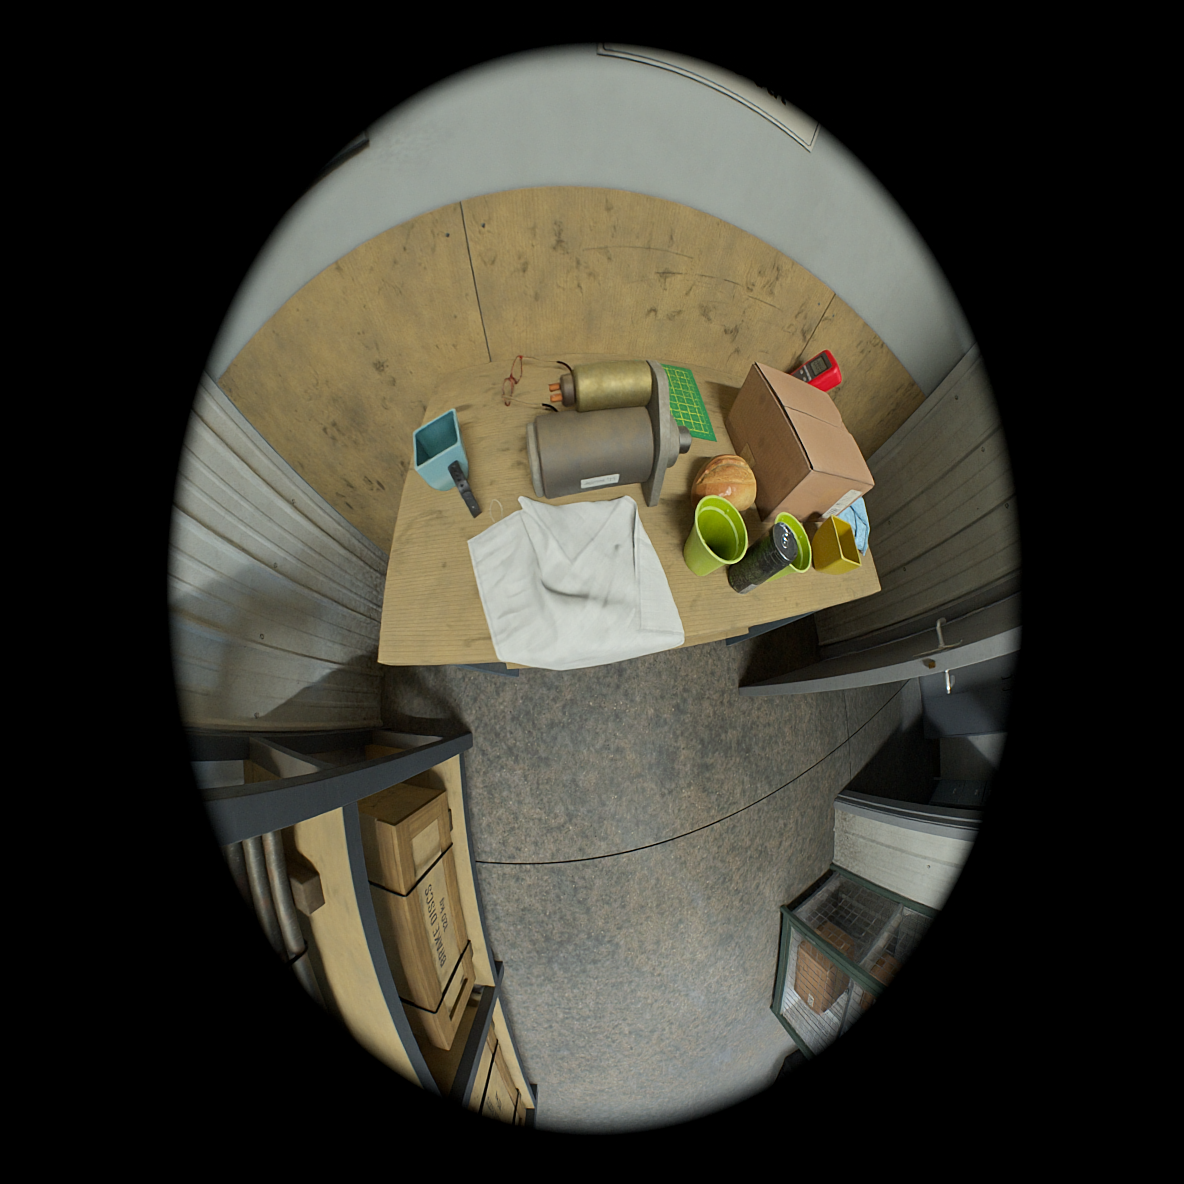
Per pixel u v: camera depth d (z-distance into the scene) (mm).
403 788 735
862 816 779
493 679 1146
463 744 949
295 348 250
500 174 198
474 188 205
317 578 680
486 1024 388
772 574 315
